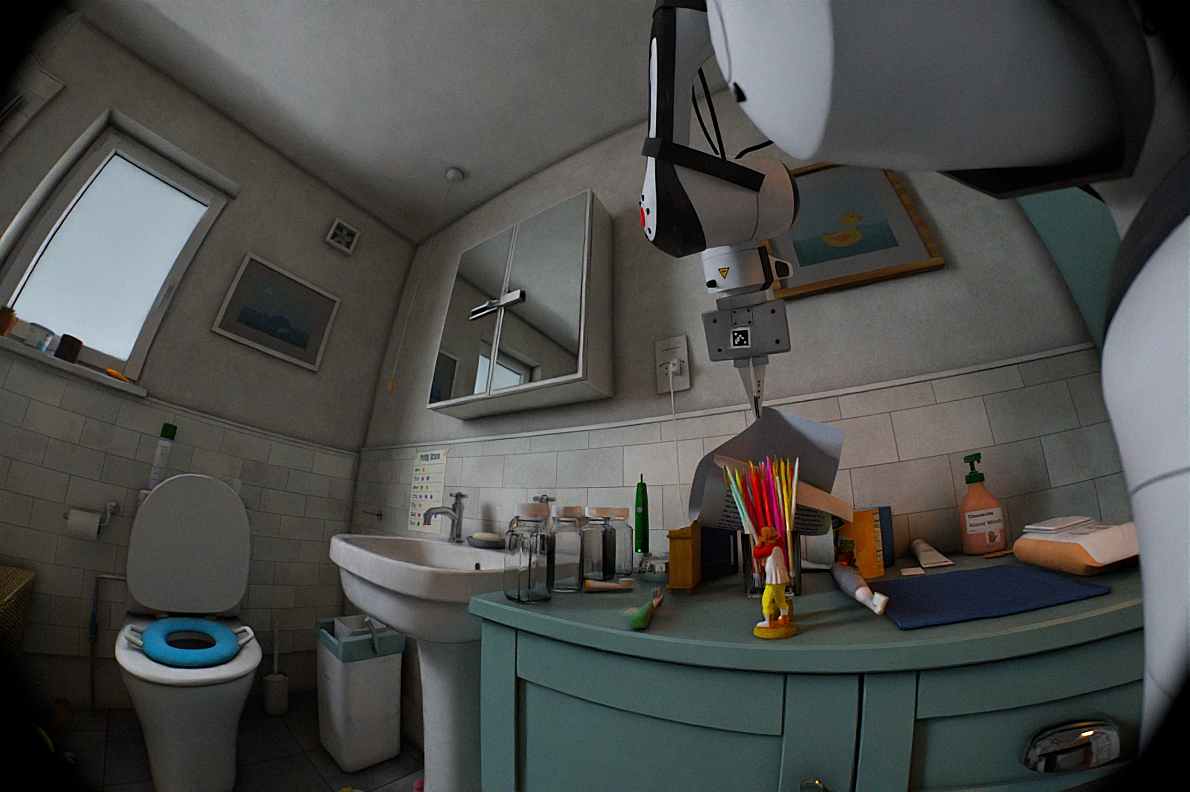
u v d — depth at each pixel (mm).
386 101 1164
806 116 77
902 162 82
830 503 451
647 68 1103
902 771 148
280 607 1045
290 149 1279
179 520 711
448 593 485
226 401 1056
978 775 117
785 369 748
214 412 1008
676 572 455
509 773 297
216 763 397
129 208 773
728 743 228
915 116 62
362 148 1359
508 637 366
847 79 61
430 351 1515
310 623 1129
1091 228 328
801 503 465
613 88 1188
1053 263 463
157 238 890
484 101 1225
